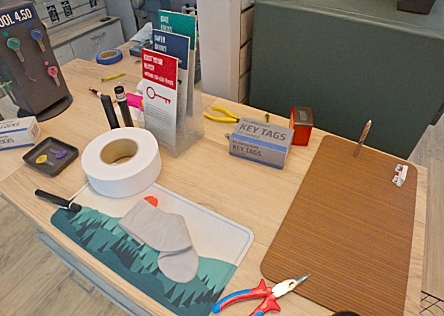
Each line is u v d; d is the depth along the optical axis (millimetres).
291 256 435
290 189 538
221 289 403
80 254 444
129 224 470
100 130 678
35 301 1226
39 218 494
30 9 582
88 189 542
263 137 571
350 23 589
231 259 437
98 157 530
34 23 602
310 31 651
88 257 440
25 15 578
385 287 390
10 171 583
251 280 413
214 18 677
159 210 497
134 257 440
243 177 562
